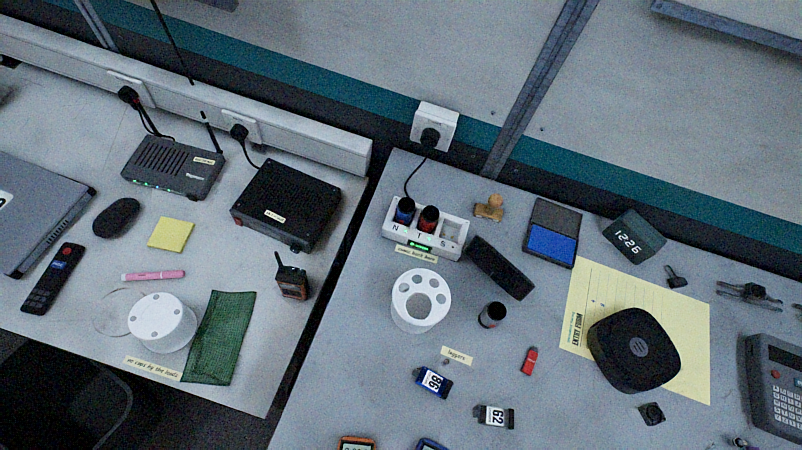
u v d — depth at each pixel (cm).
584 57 66.3
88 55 98.9
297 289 88.6
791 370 81.7
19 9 99.0
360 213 134.0
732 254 96.1
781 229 85.0
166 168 102.5
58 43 99.4
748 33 55.1
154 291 92.7
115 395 146.8
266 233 99.2
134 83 98.7
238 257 98.4
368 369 75.8
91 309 89.4
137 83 98.4
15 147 103.7
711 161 76.0
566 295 87.2
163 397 148.8
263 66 90.1
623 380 76.6
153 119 112.3
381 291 82.5
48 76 114.0
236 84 98.0
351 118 95.7
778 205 80.0
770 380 80.2
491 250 73.9
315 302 96.1
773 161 72.2
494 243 90.5
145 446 141.9
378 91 86.0
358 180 112.0
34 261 92.3
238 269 97.2
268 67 89.9
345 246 141.4
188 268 95.8
